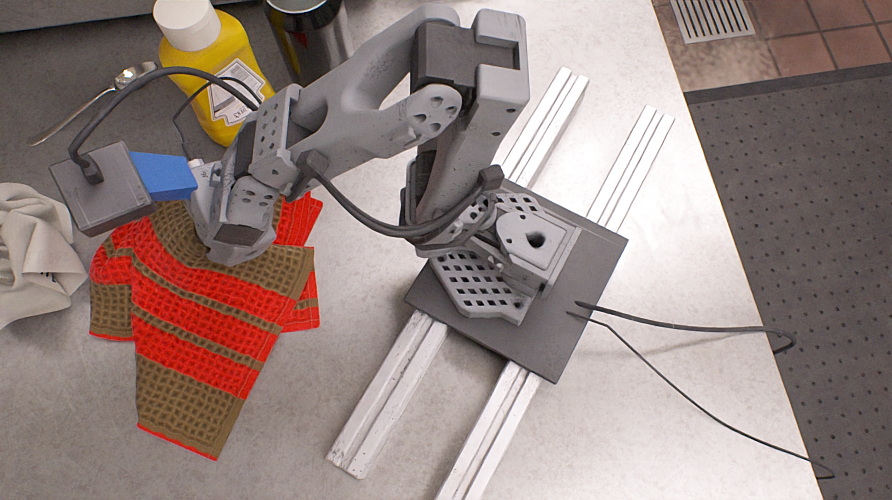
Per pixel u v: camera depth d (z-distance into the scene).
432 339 0.495
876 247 1.506
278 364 0.519
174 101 0.606
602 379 0.514
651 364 0.519
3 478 0.488
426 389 0.512
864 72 1.683
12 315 0.520
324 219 0.564
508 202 0.510
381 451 0.495
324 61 0.549
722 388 0.512
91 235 0.371
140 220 0.533
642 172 0.546
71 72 0.618
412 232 0.319
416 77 0.283
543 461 0.492
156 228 0.508
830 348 1.422
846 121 1.627
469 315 0.487
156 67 0.611
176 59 0.482
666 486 0.486
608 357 0.521
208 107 0.528
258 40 0.631
